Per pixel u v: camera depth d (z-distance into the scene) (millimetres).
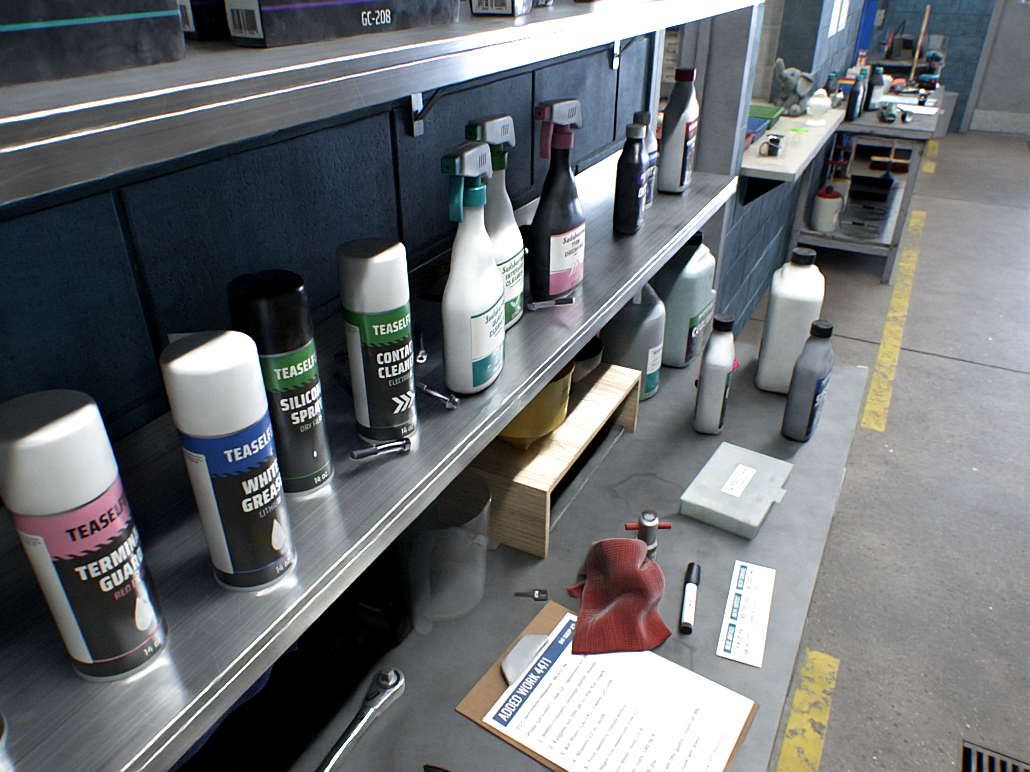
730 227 3064
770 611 1122
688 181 1602
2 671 539
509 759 917
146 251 705
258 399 546
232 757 918
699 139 2766
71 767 477
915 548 2530
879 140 6879
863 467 2921
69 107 350
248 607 593
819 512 1318
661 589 1083
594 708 974
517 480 1171
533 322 1039
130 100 375
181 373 509
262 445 561
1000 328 3984
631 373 1463
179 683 532
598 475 1407
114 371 705
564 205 1047
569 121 1011
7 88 394
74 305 654
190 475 563
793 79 3773
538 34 728
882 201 5167
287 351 640
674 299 1684
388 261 694
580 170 1567
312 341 666
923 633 2218
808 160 3145
